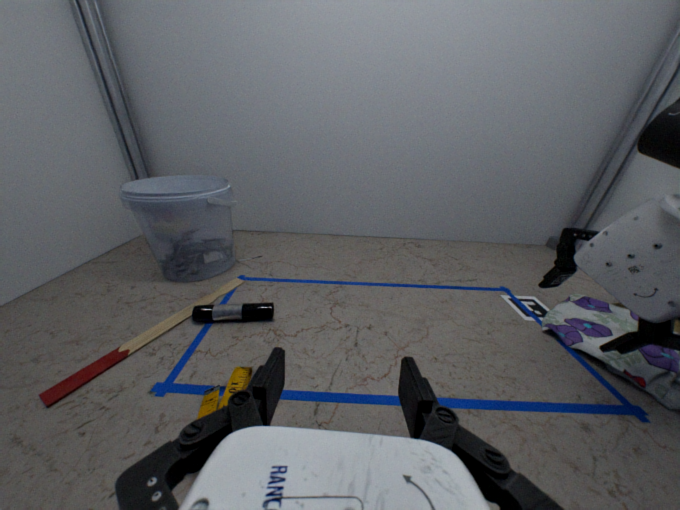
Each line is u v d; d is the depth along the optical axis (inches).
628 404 11.53
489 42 20.53
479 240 29.94
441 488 2.85
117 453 8.96
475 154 25.03
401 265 23.55
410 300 18.49
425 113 23.32
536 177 26.00
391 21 20.04
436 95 22.57
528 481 3.50
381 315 16.78
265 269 21.73
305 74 22.03
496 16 19.68
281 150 25.34
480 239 29.87
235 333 14.69
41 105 17.44
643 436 10.24
